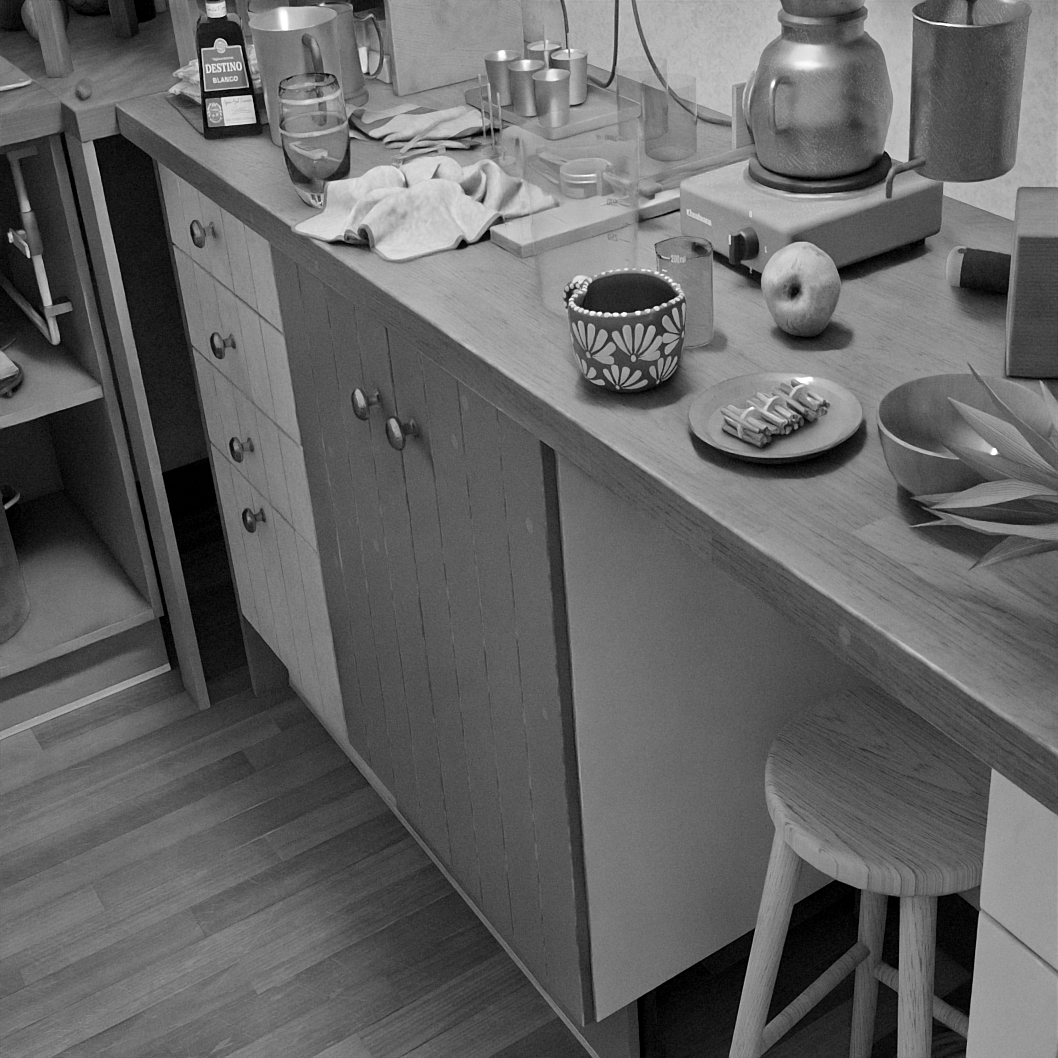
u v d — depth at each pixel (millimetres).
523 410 1391
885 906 1770
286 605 2381
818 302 1381
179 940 2241
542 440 1378
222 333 2236
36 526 2948
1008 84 1335
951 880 1389
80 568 2812
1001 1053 1132
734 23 1935
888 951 2145
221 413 2365
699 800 1807
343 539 2053
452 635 1822
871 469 1215
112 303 2345
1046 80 1545
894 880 1392
